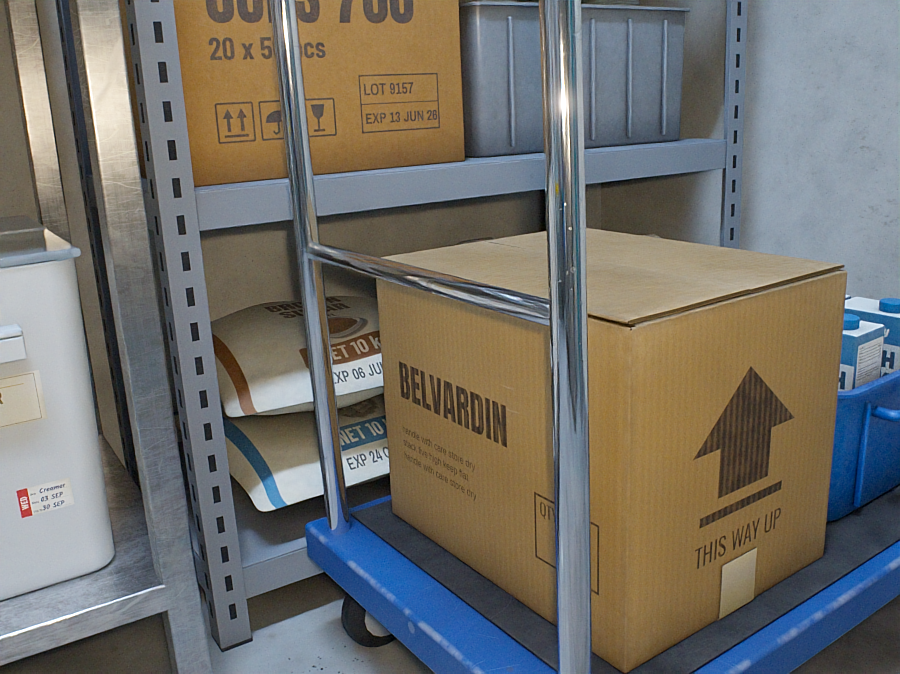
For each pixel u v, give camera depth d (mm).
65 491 826
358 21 967
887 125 1229
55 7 1155
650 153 1203
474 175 1046
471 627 740
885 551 823
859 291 1318
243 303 1395
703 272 731
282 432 1106
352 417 1140
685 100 1542
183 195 854
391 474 932
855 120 1271
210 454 926
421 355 828
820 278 715
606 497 642
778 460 729
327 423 877
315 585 1117
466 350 761
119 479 1088
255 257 1391
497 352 723
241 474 1072
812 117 1331
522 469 725
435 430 833
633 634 658
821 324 729
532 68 1142
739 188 1321
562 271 516
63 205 1154
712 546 698
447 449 821
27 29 1086
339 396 1064
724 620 726
